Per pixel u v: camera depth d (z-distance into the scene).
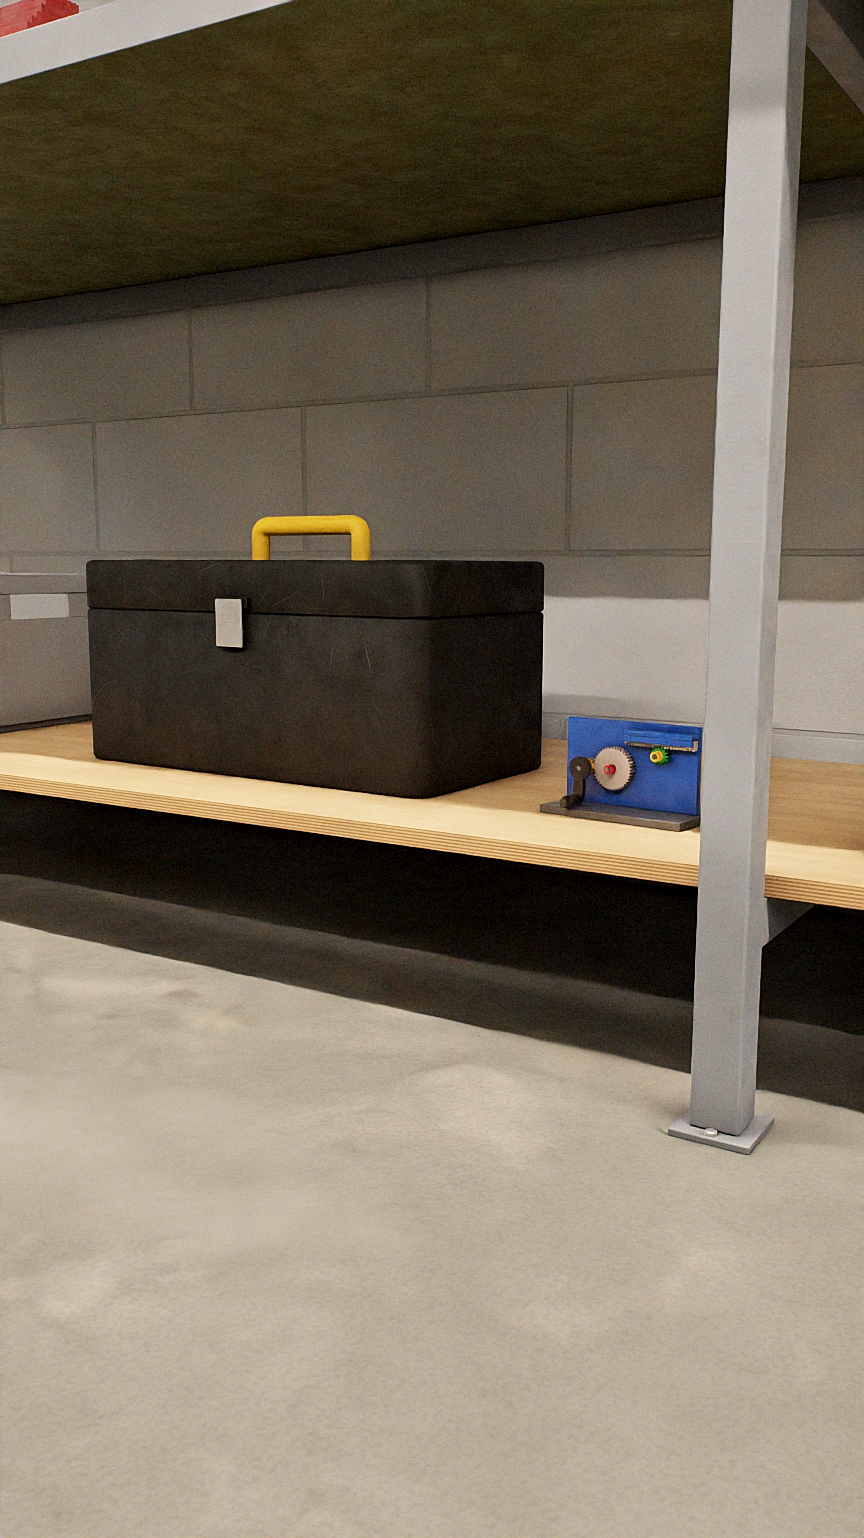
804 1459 0.630
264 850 1.959
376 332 1.861
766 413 0.882
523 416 1.756
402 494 1.876
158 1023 1.221
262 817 1.252
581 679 1.764
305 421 1.949
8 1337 0.727
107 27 1.086
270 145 1.338
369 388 1.881
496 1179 0.914
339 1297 0.767
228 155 1.372
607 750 1.214
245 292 1.899
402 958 1.425
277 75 1.147
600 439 1.701
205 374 2.039
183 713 1.460
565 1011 1.257
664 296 1.629
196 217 1.617
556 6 1.004
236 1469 0.622
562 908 1.634
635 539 1.695
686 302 1.616
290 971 1.378
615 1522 0.588
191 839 2.036
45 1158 0.944
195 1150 0.957
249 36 1.063
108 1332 0.731
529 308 1.729
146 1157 0.946
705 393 1.619
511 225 1.649
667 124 1.271
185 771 1.469
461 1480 0.615
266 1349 0.716
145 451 2.128
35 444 2.262
